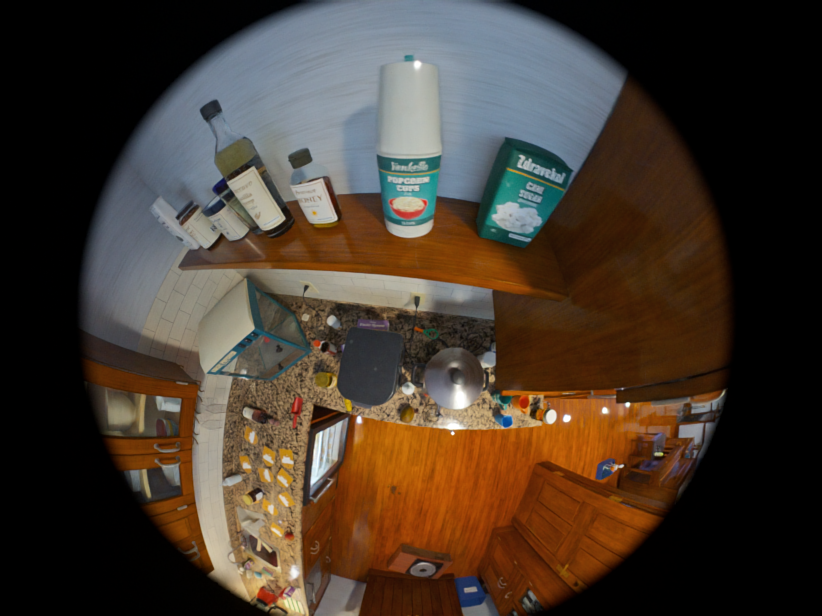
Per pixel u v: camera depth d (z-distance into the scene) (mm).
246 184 169
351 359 563
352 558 763
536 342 336
